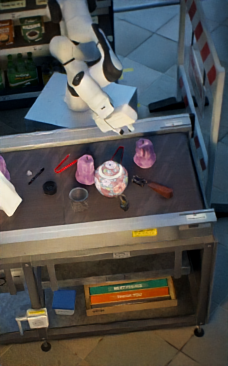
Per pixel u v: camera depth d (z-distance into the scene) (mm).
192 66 3784
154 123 3101
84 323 3323
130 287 3401
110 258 3078
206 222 2710
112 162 2775
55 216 2837
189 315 3457
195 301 3341
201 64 4704
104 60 2751
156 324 3284
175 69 4704
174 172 2918
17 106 4598
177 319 3288
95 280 3053
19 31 4401
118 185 2767
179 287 3393
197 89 3702
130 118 2768
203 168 3717
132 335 3420
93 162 3012
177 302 3339
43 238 2747
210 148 3448
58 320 3351
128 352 3362
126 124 2817
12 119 4571
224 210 3810
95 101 2766
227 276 3580
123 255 2848
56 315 3370
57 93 3634
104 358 3356
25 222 2835
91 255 2844
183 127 3064
